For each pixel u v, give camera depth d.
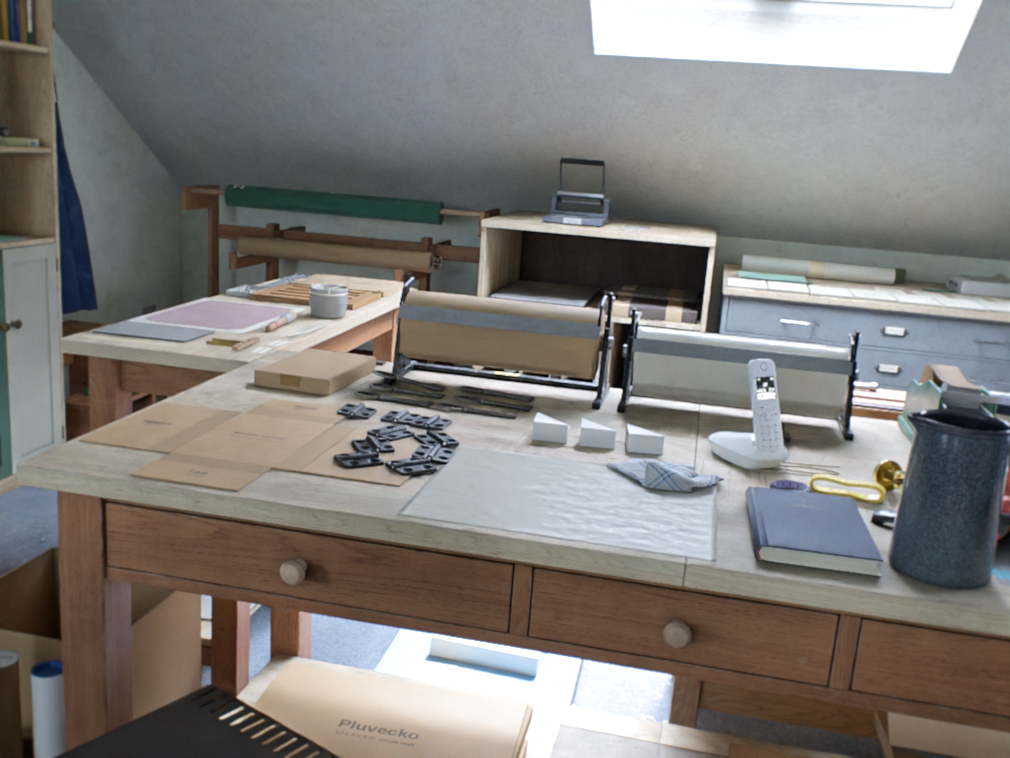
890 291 3.954
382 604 1.323
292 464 1.417
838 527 1.270
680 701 2.201
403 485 1.373
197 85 4.206
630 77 3.657
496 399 1.868
